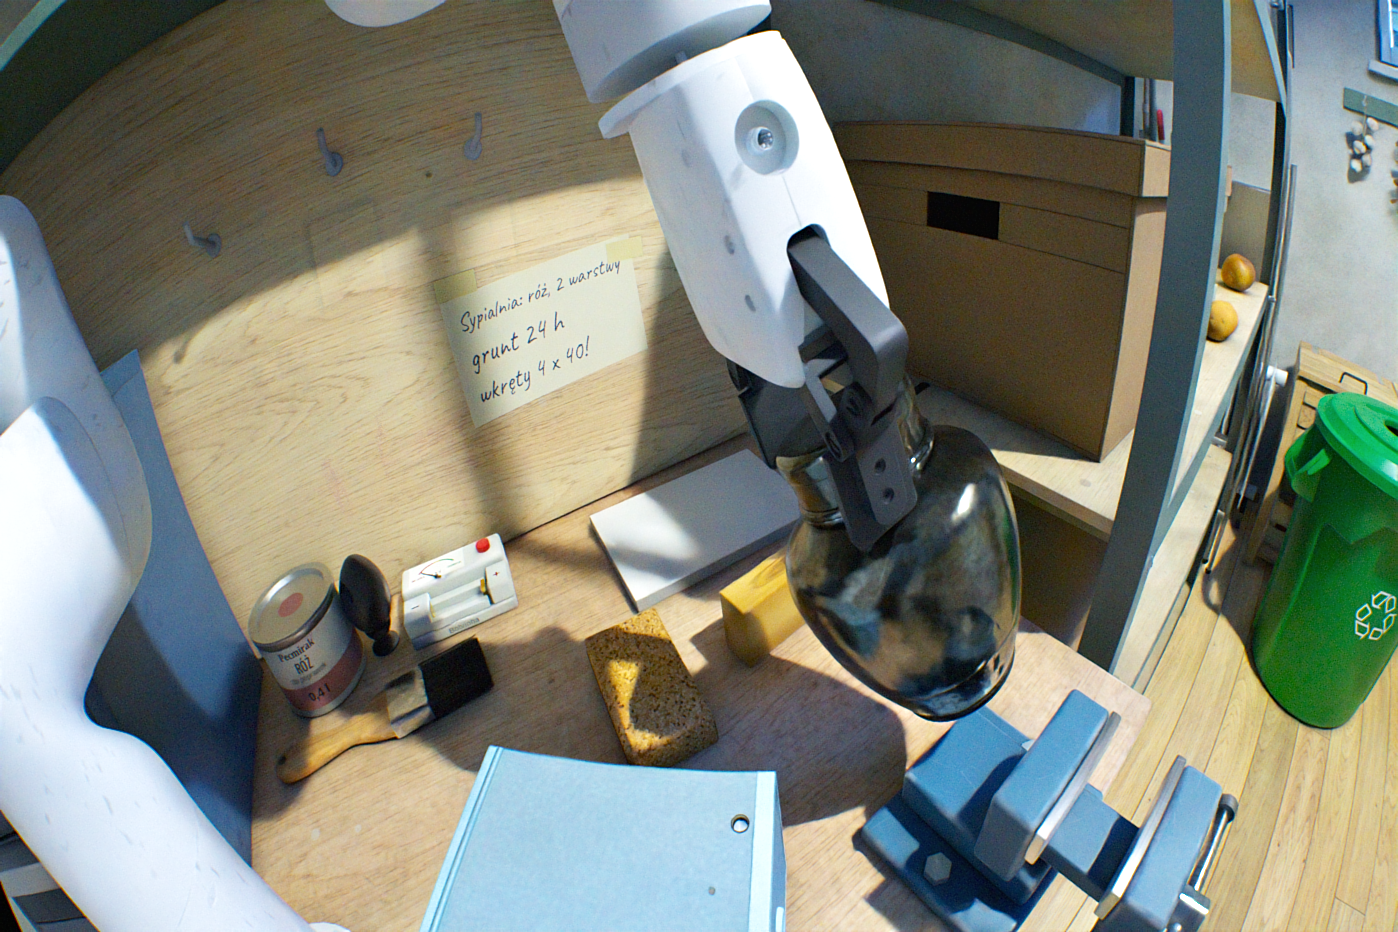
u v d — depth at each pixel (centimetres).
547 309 49.2
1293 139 139.0
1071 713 23.9
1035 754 22.4
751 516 53.6
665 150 16.9
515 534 53.2
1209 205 25.8
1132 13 60.9
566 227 48.1
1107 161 36.0
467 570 44.3
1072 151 38.2
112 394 16.7
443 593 43.2
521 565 50.0
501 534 52.1
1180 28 23.3
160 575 20.3
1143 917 14.9
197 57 19.1
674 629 43.3
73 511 6.3
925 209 53.6
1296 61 125.8
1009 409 51.9
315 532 38.2
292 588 34.3
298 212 30.9
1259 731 107.1
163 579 20.7
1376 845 62.9
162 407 24.6
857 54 67.9
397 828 26.2
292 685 30.2
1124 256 37.8
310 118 29.2
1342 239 133.3
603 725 35.4
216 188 24.6
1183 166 26.4
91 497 7.6
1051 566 62.3
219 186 24.8
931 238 54.1
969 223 79.0
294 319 33.1
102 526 8.1
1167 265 29.3
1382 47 94.6
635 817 21.2
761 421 27.7
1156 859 16.7
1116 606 38.7
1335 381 122.0
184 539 25.4
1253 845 82.5
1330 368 130.9
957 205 76.1
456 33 35.3
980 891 23.6
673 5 14.3
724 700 37.4
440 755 31.7
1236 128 158.4
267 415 32.9
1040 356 47.3
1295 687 105.0
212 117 22.3
